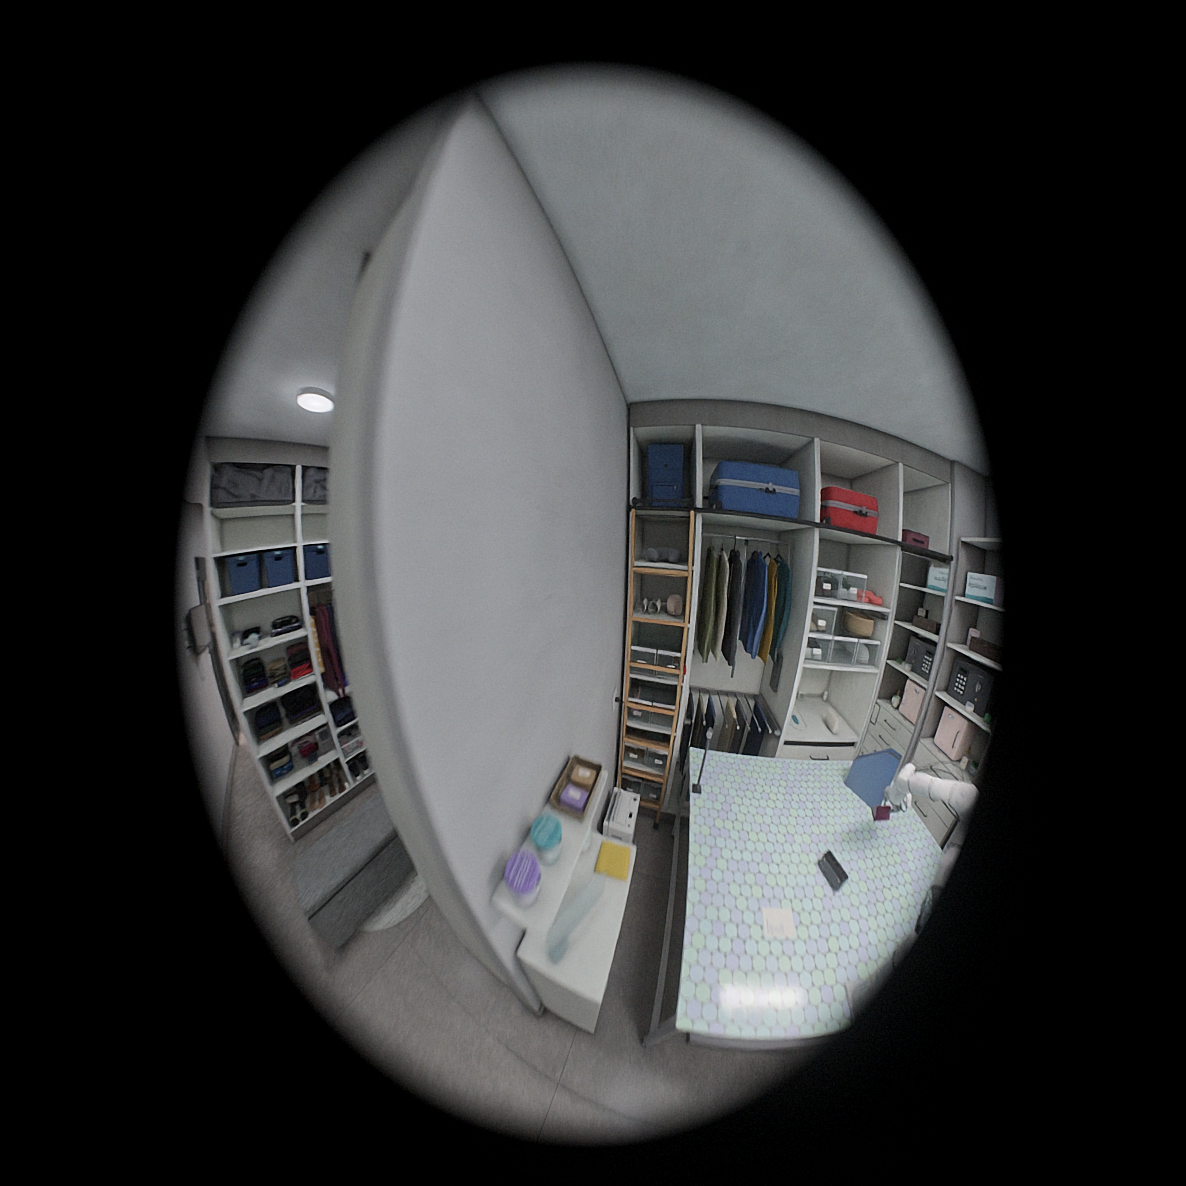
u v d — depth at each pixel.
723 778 1.192
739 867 0.713
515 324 0.360
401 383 0.193
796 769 1.097
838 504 0.996
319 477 1.092
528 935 0.490
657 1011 0.520
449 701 0.320
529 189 0.268
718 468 1.327
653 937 0.951
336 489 0.345
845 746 1.091
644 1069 0.350
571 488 0.695
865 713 0.998
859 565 1.191
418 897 0.961
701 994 0.352
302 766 1.036
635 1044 0.457
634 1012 0.596
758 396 1.021
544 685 0.618
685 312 0.656
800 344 0.577
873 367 0.435
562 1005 0.477
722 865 0.744
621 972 0.789
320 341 0.411
